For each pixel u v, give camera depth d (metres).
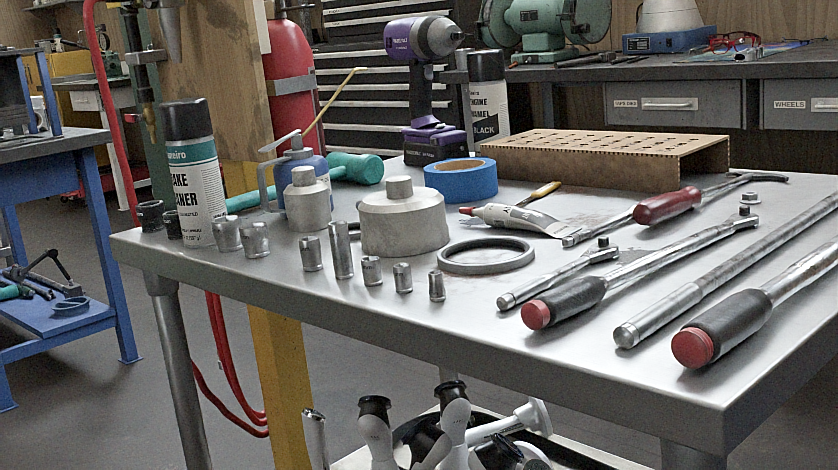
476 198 1.221
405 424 1.697
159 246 1.170
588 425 2.248
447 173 1.212
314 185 1.150
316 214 1.151
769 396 0.615
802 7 2.767
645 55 2.881
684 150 1.139
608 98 2.676
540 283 0.811
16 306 3.140
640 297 0.777
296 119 1.676
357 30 3.877
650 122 2.589
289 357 1.761
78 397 2.798
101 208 2.905
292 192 1.145
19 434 2.574
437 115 3.460
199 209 1.122
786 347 0.641
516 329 0.735
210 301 1.759
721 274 0.770
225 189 1.696
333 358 2.883
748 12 2.902
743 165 3.064
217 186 1.133
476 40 3.151
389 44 1.524
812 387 2.313
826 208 0.944
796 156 2.914
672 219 1.018
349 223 1.144
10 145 2.637
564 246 0.954
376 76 3.672
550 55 2.972
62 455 2.411
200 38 1.570
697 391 0.588
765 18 2.865
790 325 0.679
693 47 2.824
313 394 2.623
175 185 1.122
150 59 1.653
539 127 3.706
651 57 2.779
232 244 1.097
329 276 0.947
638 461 2.052
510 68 2.953
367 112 3.781
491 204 1.064
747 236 0.920
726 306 0.645
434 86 3.386
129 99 5.751
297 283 0.934
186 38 1.608
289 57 1.644
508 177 1.342
